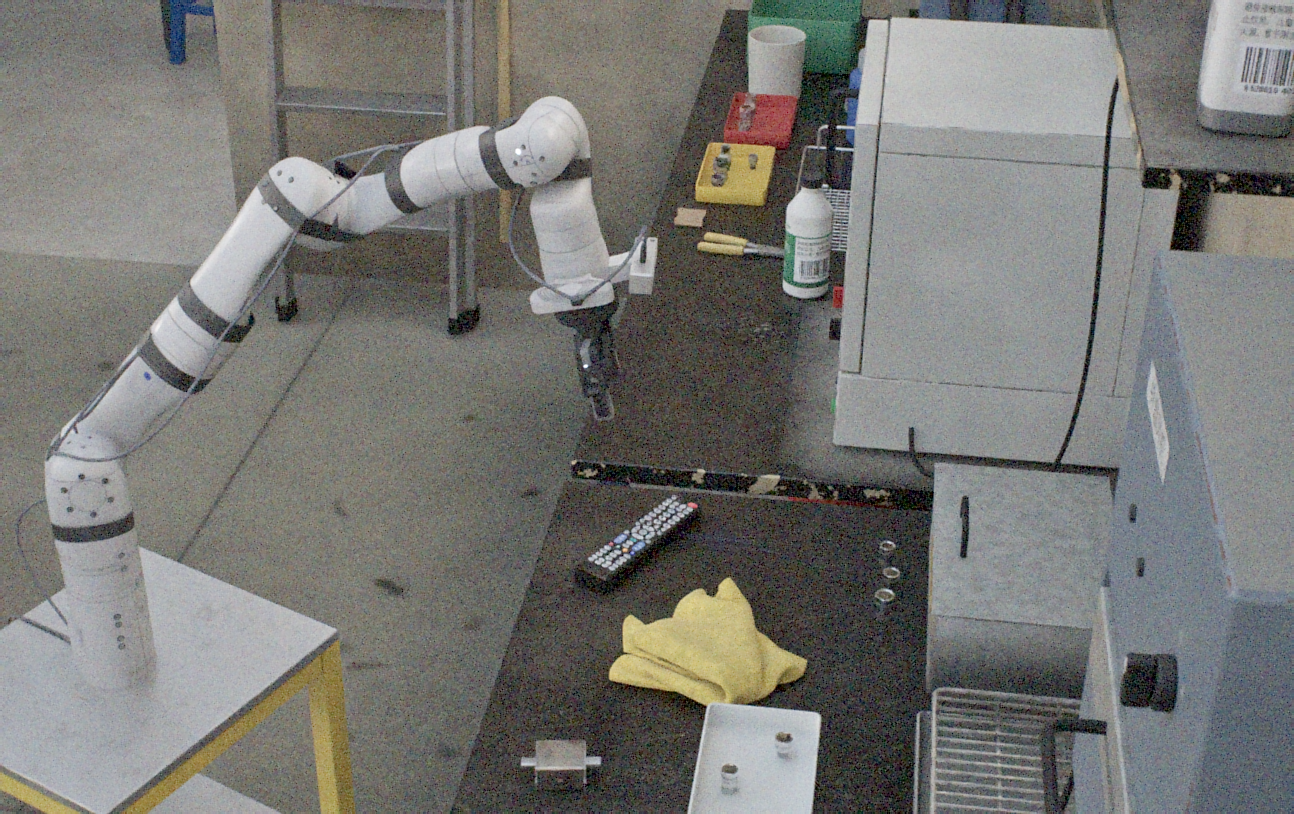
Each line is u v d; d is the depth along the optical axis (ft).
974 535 6.801
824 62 12.070
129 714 7.312
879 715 6.485
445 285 15.193
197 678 7.513
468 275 14.380
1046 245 7.377
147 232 16.001
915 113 7.298
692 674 6.576
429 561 11.788
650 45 13.930
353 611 11.318
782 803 6.076
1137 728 3.007
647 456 7.960
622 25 13.881
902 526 7.518
